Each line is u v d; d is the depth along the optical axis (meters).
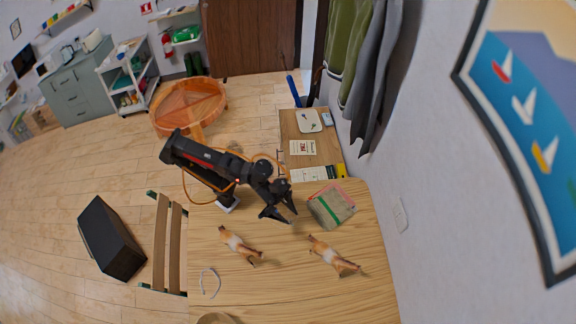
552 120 0.215
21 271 1.112
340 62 1.168
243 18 2.109
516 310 0.277
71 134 2.200
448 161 0.547
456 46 0.433
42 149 2.052
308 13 2.207
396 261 0.863
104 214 1.347
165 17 1.819
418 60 0.605
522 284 0.280
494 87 0.344
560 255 0.193
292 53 2.579
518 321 0.261
